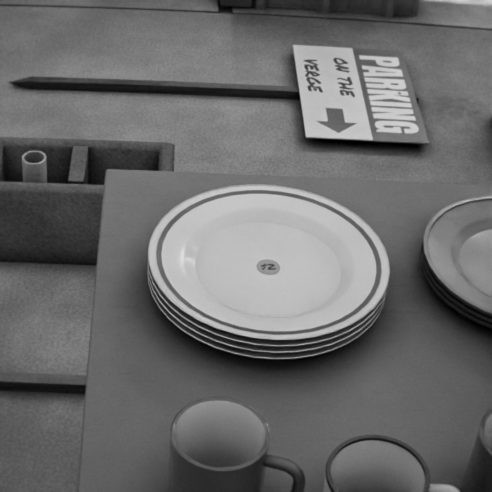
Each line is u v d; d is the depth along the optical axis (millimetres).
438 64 3208
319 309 1176
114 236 1298
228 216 1281
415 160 2827
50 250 2400
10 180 2478
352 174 2759
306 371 1158
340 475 1008
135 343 1170
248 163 2759
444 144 2893
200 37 3214
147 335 1180
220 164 2747
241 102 2966
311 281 1218
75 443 2050
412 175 2776
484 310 1199
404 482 1004
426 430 1108
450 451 1089
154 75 3038
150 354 1159
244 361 1163
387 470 1011
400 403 1134
